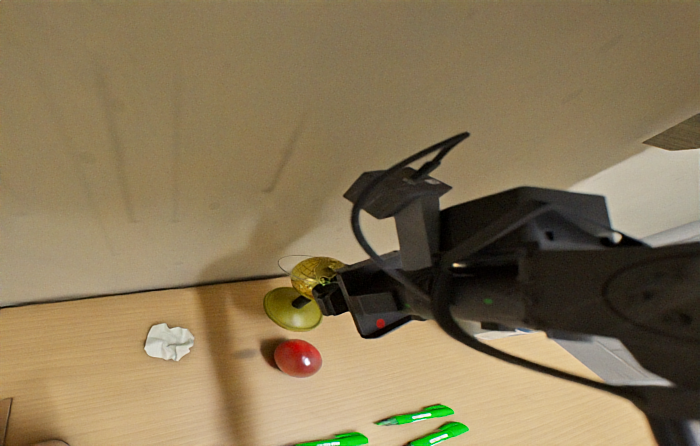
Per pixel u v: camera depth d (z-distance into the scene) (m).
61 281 0.372
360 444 0.314
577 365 0.447
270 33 0.143
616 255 0.106
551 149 0.300
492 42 0.172
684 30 0.191
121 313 0.412
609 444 0.358
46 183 0.208
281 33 0.144
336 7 0.138
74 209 0.241
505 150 0.285
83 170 0.203
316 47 0.154
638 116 0.274
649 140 0.304
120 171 0.211
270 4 0.132
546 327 0.123
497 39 0.170
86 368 0.346
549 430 0.362
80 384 0.332
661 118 0.285
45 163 0.191
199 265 0.412
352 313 0.226
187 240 0.333
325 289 0.273
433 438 0.328
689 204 0.630
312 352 0.342
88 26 0.126
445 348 0.439
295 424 0.329
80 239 0.287
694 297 0.088
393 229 0.427
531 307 0.129
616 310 0.104
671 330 0.091
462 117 0.228
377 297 0.210
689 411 0.085
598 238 0.141
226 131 0.195
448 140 0.161
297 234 0.377
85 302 0.419
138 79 0.152
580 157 0.329
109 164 0.203
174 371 0.357
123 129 0.178
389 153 0.253
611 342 1.008
